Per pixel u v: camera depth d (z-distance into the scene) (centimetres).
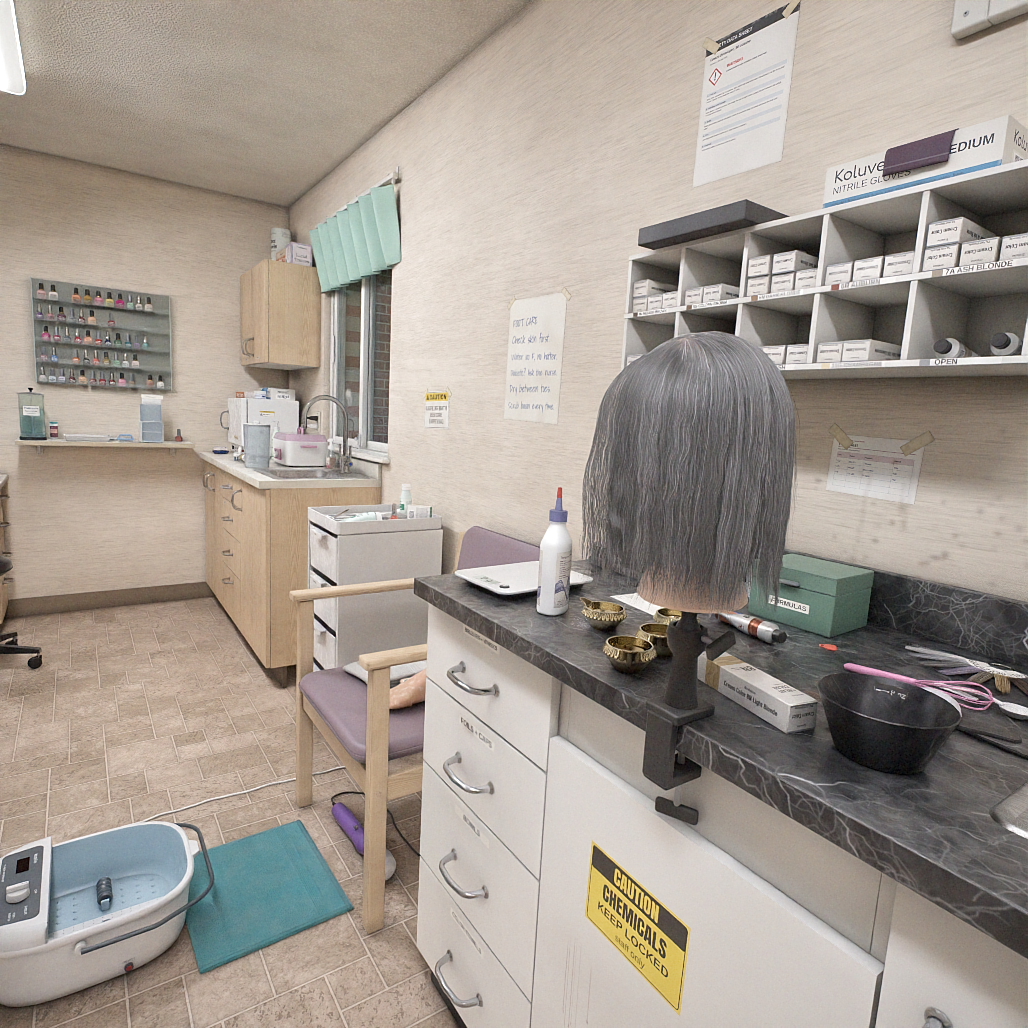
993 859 48.9
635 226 153.4
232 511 317.6
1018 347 81.2
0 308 322.7
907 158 87.9
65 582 355.4
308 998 132.8
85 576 360.2
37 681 270.3
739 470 57.7
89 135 297.5
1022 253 77.9
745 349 59.6
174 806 192.7
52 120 283.3
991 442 95.4
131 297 350.2
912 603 103.4
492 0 184.6
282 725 244.7
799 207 119.0
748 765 61.4
